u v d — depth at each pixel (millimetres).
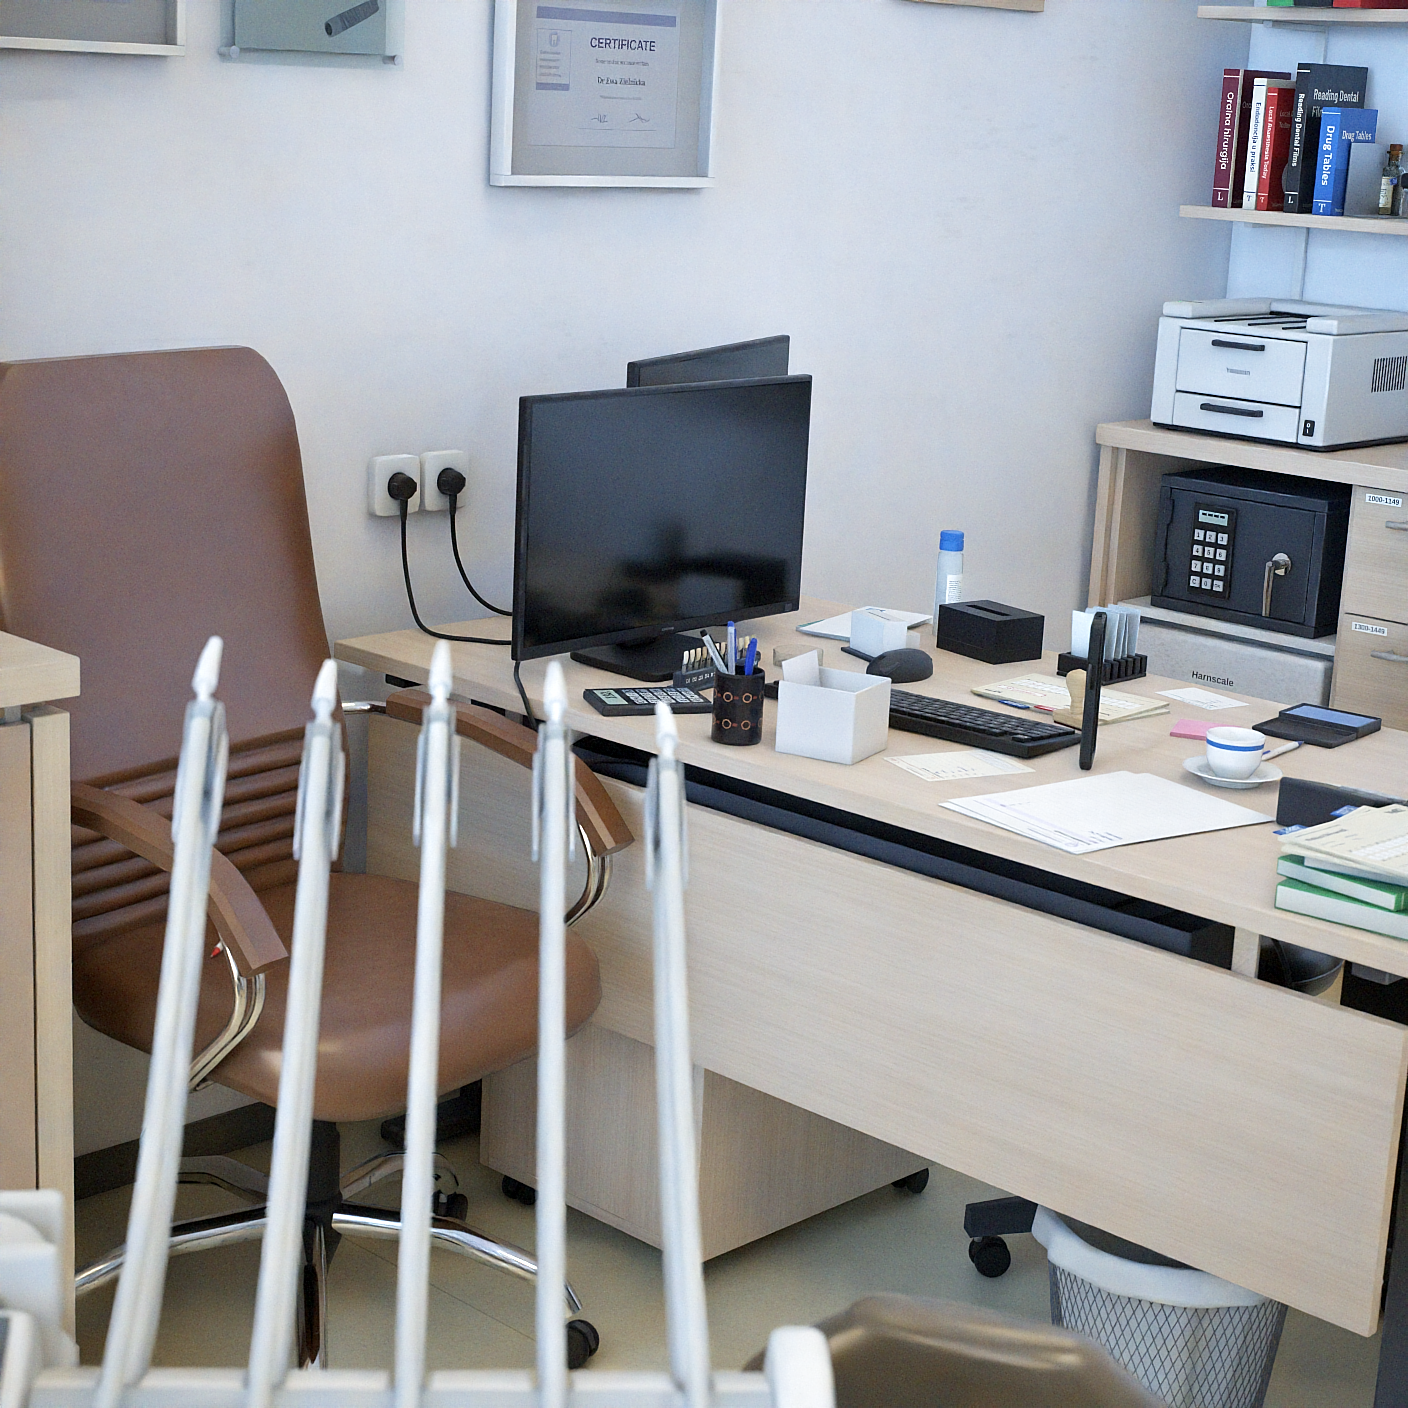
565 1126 3364
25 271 3123
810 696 2975
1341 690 4493
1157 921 2748
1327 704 4568
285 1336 1150
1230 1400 2790
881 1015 2903
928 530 4502
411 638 3515
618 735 3111
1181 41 4763
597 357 3843
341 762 1376
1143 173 4758
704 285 3978
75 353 3195
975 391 4521
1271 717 3302
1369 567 4423
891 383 4350
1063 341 4680
